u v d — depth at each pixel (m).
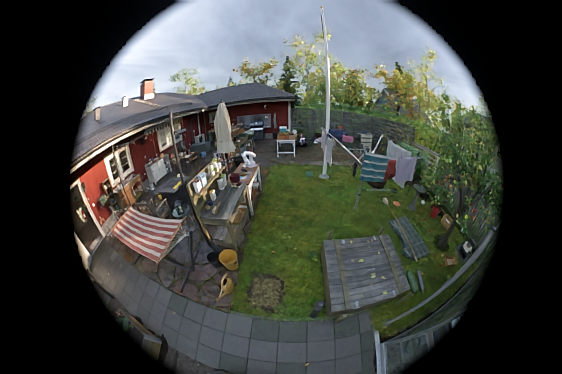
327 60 2.996
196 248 2.431
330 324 1.323
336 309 1.293
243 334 1.188
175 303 1.335
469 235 1.569
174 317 1.102
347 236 2.729
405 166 1.946
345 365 0.664
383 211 3.273
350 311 1.362
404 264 1.908
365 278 1.607
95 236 1.504
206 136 9.609
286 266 2.227
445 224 2.388
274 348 1.034
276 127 9.261
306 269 2.167
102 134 1.448
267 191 4.132
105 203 1.928
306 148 7.551
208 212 2.062
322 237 2.760
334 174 5.015
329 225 3.004
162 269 1.818
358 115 8.621
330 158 2.578
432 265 1.614
